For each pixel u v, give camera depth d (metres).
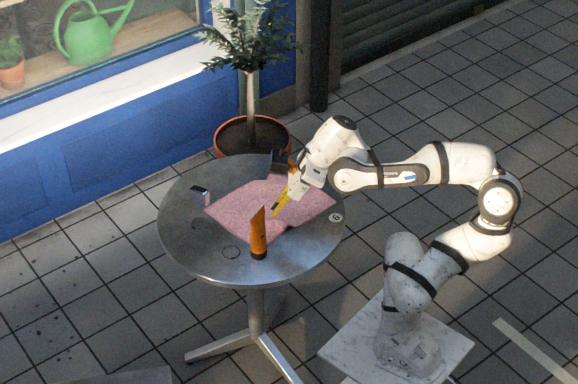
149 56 3.651
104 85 3.529
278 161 2.201
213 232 2.520
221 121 3.909
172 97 3.639
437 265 2.102
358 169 2.073
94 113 3.406
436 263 2.102
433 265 2.103
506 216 1.995
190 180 2.700
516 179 2.075
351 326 2.476
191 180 2.700
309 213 2.579
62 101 3.442
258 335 2.957
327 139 2.144
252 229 2.336
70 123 3.356
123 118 3.528
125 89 3.507
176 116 3.708
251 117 3.430
